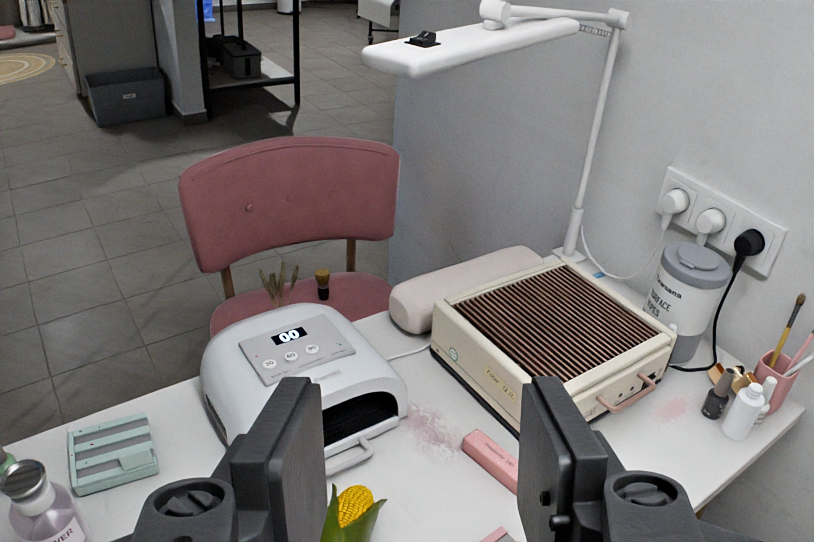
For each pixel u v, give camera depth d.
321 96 3.912
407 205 1.632
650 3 0.897
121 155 2.874
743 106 0.843
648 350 0.799
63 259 2.123
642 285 1.100
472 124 1.318
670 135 0.953
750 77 0.819
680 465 0.771
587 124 1.075
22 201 2.407
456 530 0.648
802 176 0.811
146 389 1.698
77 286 2.013
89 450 0.619
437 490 0.686
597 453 0.092
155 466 0.625
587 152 1.022
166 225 2.412
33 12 4.196
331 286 1.434
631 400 0.753
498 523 0.664
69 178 2.621
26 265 2.059
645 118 0.978
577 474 0.091
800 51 0.753
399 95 1.499
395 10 4.243
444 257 1.572
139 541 0.066
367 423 0.734
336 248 2.454
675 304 0.864
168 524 0.070
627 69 0.972
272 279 1.071
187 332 1.922
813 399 0.904
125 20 3.128
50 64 3.936
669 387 0.891
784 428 0.857
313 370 0.668
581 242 1.182
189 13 2.934
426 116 1.439
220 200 1.170
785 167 0.825
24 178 2.569
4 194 2.433
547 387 0.119
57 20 3.335
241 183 1.202
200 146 3.064
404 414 0.758
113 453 0.620
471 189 1.395
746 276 0.931
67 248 2.182
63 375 1.678
